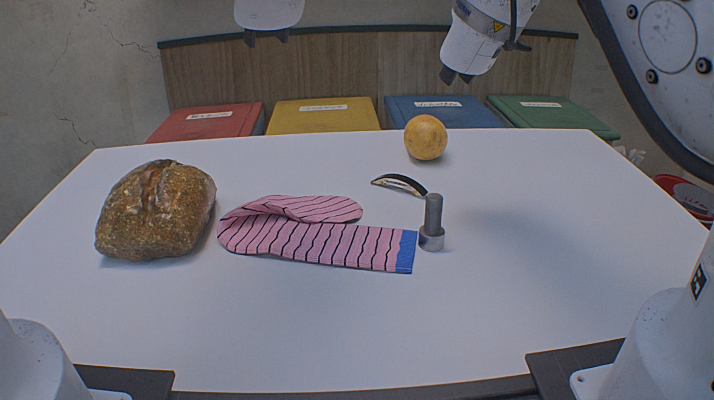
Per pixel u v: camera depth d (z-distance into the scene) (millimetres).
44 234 549
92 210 606
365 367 364
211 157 760
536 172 683
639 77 115
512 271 470
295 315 420
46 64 1374
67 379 208
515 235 530
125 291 448
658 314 233
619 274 454
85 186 680
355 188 645
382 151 761
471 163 714
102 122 1518
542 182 653
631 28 109
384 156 743
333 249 500
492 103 1464
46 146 1538
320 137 826
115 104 1489
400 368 362
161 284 460
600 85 1573
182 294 446
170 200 484
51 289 445
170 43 1391
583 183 649
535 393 292
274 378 354
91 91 1453
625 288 432
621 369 229
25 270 475
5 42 1305
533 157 735
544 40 1472
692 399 177
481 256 495
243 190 648
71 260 496
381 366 364
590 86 1575
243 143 812
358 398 291
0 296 428
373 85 1531
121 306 427
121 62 1414
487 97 1512
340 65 1487
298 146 790
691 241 500
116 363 359
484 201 605
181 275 474
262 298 442
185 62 1435
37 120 1479
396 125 1254
